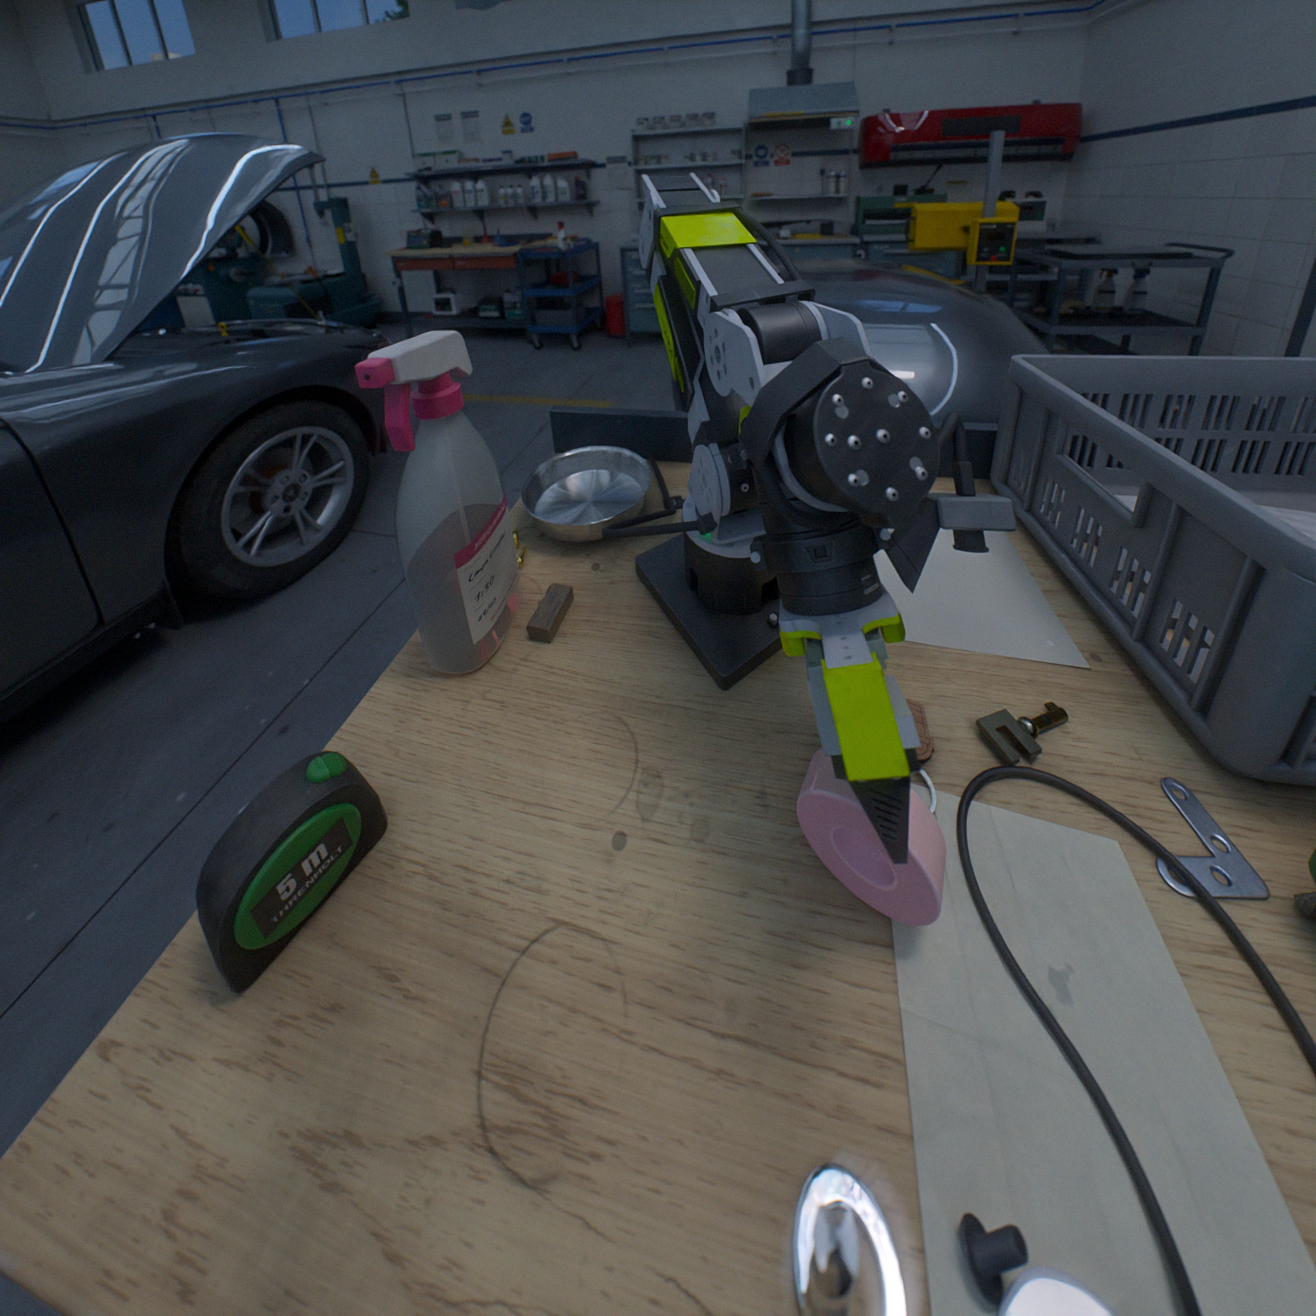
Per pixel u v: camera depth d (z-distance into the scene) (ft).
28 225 4.988
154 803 3.113
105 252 4.495
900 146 12.162
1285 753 0.805
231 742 3.489
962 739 0.938
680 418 1.968
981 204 7.918
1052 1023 0.589
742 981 0.650
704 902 0.730
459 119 14.251
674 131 12.682
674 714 1.019
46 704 3.791
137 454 3.648
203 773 3.287
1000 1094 0.549
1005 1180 0.497
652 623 1.251
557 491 1.795
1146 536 1.037
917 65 11.587
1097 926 0.677
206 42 15.201
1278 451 1.512
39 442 3.134
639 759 0.935
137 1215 0.496
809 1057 0.585
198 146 5.667
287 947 0.694
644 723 1.003
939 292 2.916
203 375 4.186
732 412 1.217
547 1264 0.468
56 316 4.059
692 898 0.736
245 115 15.665
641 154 13.481
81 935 2.509
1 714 3.034
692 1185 0.506
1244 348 7.183
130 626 3.714
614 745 0.963
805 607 0.748
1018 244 12.237
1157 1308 0.430
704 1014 0.623
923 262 11.172
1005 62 11.203
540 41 12.984
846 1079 0.568
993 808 0.824
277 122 15.497
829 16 11.500
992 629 1.173
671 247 1.225
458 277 15.752
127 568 3.603
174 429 3.889
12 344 3.912
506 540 1.236
